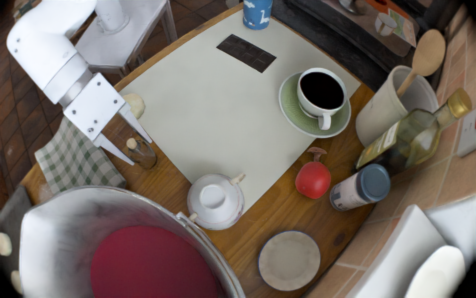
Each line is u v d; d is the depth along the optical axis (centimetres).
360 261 29.8
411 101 39.4
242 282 36.3
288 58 53.9
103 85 28.3
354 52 56.2
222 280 24.6
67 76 24.0
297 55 54.4
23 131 144.5
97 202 27.5
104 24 72.1
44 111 151.5
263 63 52.2
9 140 141.1
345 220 40.3
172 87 50.4
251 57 52.7
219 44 54.7
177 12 189.2
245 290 35.7
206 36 56.4
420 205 25.6
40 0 79.9
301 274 36.2
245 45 54.2
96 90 27.8
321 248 38.4
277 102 49.2
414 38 54.1
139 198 23.9
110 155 44.7
